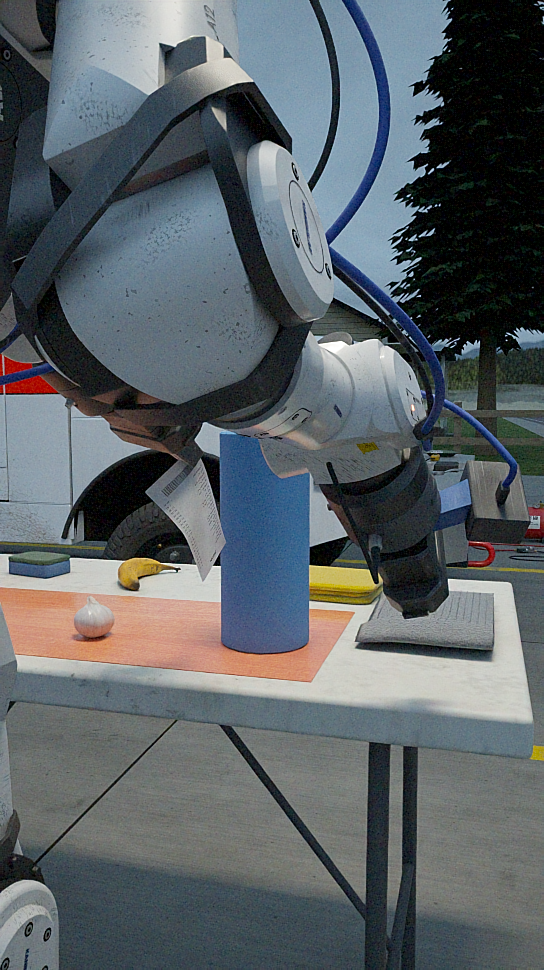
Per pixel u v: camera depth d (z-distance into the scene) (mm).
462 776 2154
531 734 732
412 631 921
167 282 317
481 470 656
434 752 2304
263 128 344
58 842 1828
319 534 2783
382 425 495
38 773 2175
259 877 1690
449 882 1671
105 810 1974
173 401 357
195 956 1446
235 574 916
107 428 2969
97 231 328
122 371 347
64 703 864
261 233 300
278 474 593
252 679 832
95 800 2025
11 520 3122
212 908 1585
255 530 899
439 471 3195
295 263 307
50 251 317
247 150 312
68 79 317
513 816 1942
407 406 517
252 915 1563
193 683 823
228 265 308
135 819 1930
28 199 323
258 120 339
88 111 310
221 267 309
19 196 325
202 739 2397
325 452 569
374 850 865
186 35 325
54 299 333
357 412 486
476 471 655
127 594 1216
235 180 295
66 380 697
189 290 317
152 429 754
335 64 388
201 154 328
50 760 2255
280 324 346
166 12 326
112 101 306
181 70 310
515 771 2183
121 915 1564
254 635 912
